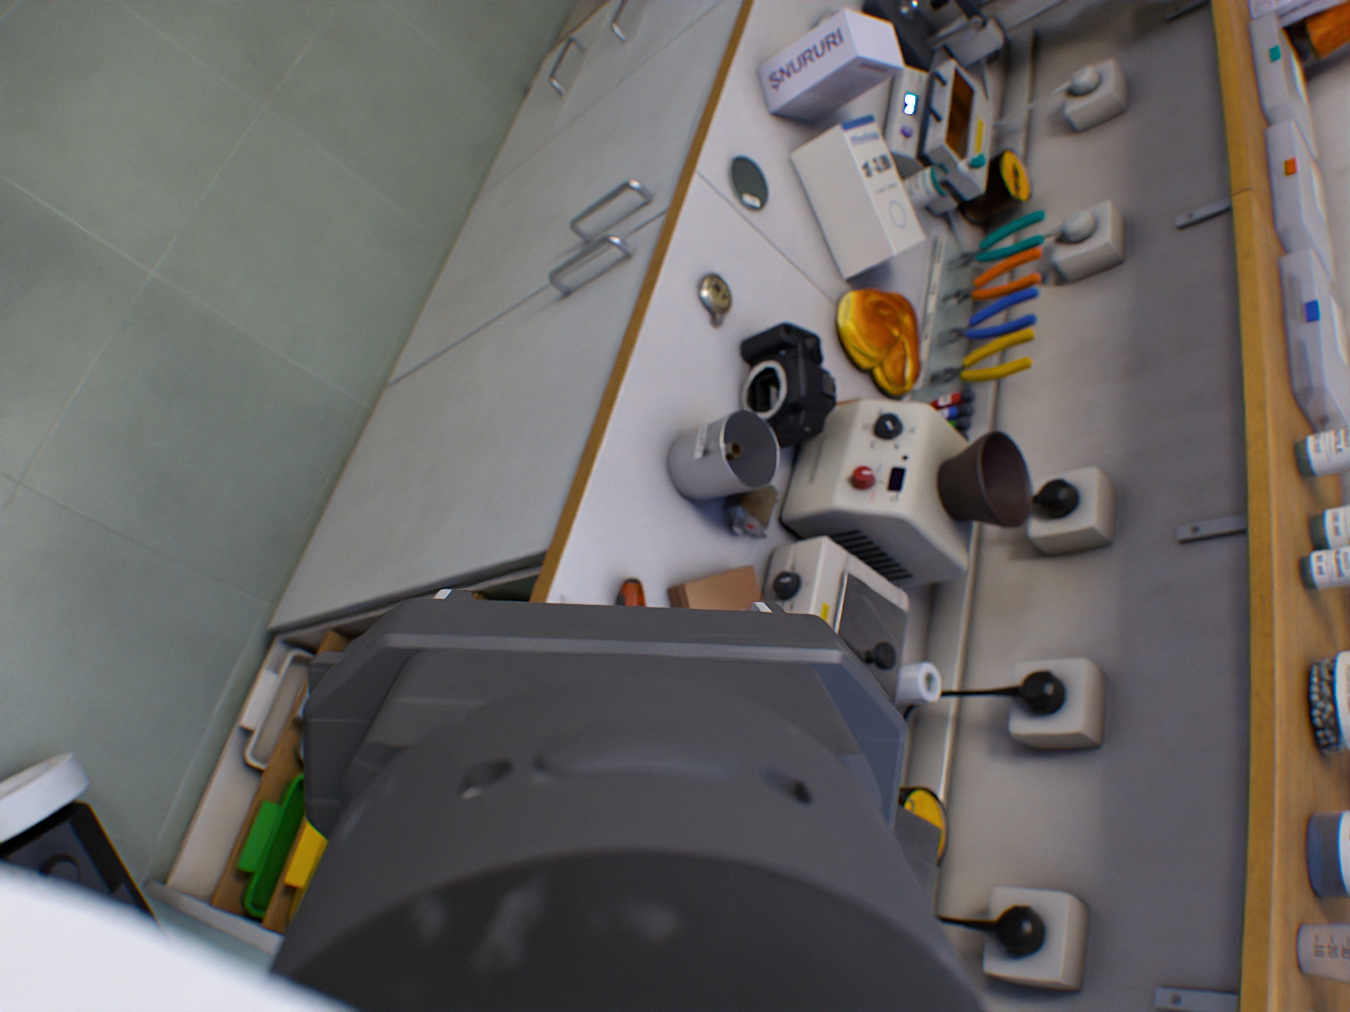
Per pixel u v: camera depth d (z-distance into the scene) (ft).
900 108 4.492
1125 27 5.075
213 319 5.174
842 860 0.323
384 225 6.002
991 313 4.228
